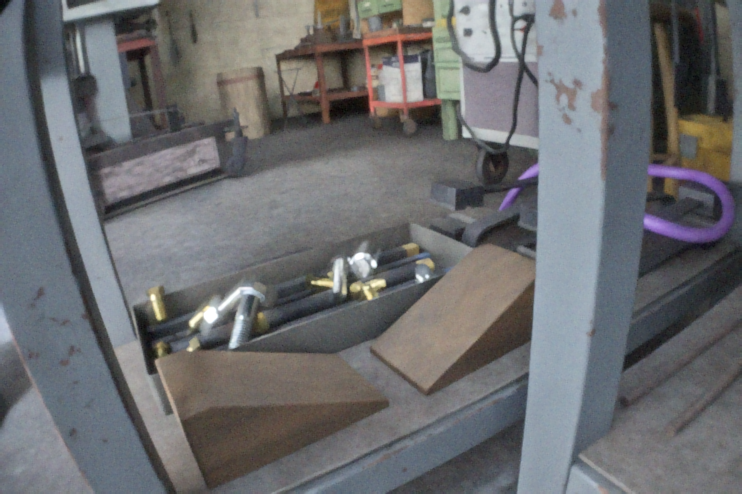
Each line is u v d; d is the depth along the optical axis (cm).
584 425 29.9
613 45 19.7
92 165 175.9
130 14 184.5
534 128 130.7
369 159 222.9
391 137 273.9
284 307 53.8
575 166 23.6
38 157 18.5
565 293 27.0
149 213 182.3
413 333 46.5
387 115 361.7
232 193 192.9
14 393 78.3
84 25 163.1
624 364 71.1
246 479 34.7
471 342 42.5
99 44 171.1
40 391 21.9
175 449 38.0
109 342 26.2
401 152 231.0
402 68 256.0
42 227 19.7
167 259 132.6
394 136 276.1
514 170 182.5
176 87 384.7
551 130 24.2
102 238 49.2
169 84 380.7
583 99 21.7
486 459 58.1
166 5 352.5
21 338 20.7
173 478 35.0
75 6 40.6
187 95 392.0
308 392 37.7
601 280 25.1
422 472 39.5
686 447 29.6
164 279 119.6
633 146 22.8
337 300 55.1
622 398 34.2
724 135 109.7
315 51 340.0
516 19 110.6
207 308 53.6
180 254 134.9
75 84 166.1
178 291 55.5
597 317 26.1
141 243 149.0
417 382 42.1
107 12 159.2
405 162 209.9
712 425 30.8
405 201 157.1
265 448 35.2
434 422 39.5
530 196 151.1
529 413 33.2
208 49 385.7
